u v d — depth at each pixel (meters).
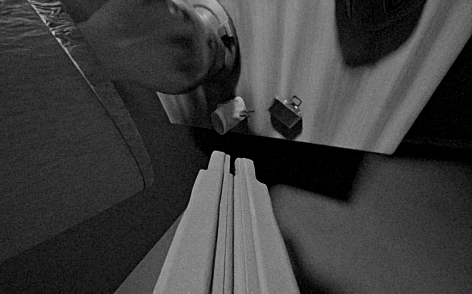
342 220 0.470
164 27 0.129
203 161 0.625
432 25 0.131
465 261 0.355
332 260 0.390
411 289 0.329
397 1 0.117
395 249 0.392
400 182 0.556
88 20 0.112
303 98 0.218
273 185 0.623
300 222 0.482
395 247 0.395
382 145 0.206
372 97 0.180
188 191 0.577
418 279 0.341
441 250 0.378
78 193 0.063
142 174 0.084
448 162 0.604
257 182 0.068
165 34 0.130
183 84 0.169
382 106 0.180
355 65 0.170
